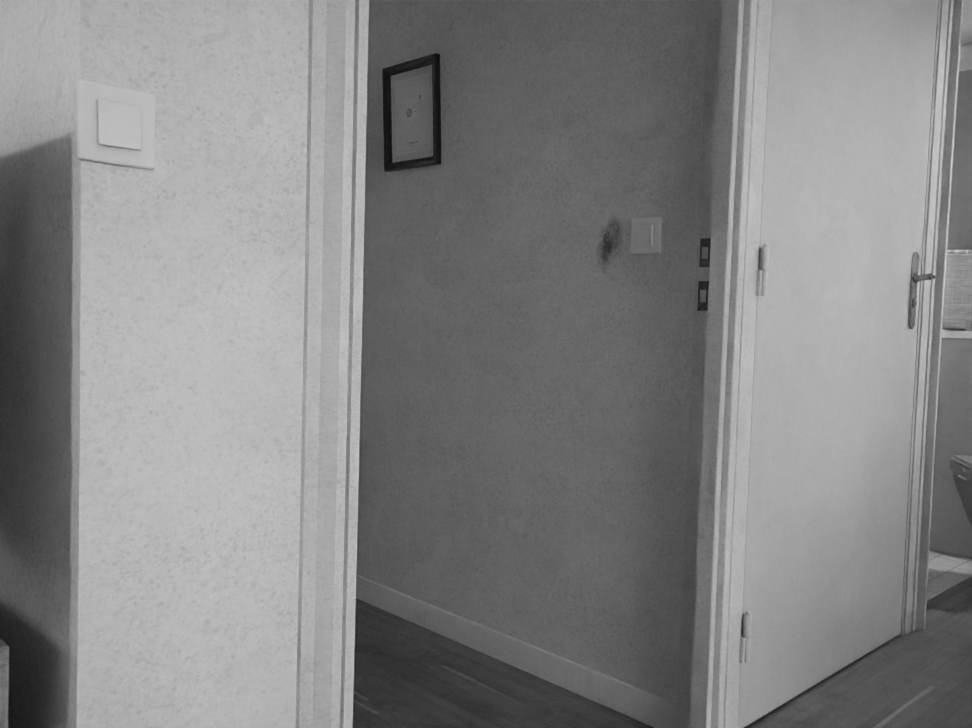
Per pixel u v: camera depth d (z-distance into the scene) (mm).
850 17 2112
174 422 987
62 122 935
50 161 964
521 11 2227
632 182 1989
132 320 947
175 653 1005
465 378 2400
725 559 1813
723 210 1769
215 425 1022
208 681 1036
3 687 931
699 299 1831
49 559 988
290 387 1089
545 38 2170
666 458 1935
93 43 903
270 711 1098
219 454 1028
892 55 2295
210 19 989
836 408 2195
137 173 942
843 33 2091
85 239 908
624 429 2016
